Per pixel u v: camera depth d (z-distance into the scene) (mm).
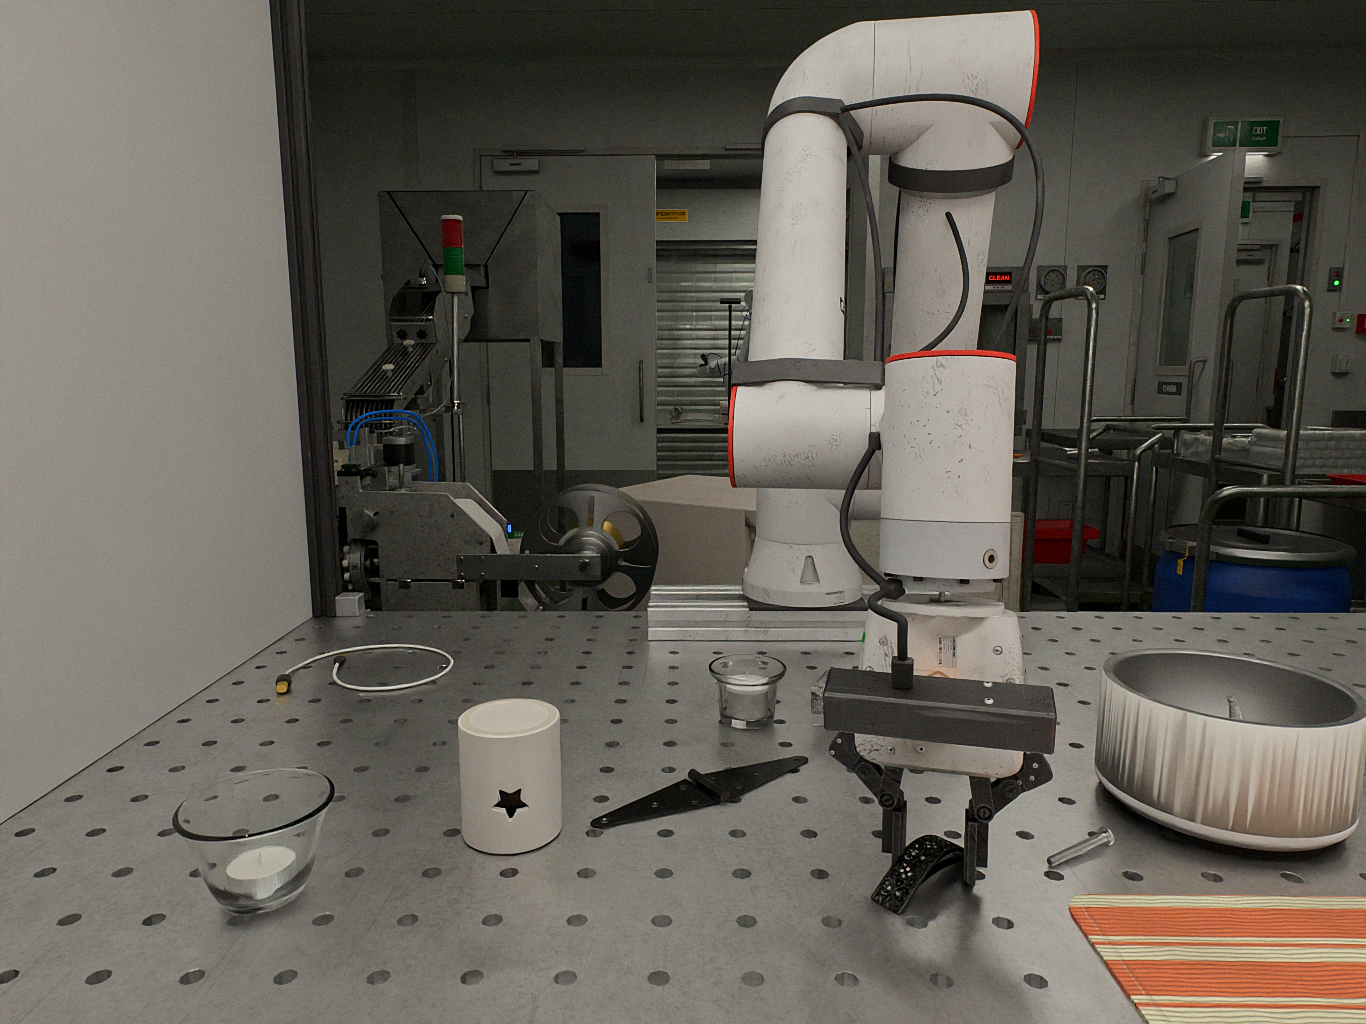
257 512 1021
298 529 1128
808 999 462
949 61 786
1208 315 3786
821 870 582
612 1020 448
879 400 642
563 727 811
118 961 494
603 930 519
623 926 522
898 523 546
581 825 637
